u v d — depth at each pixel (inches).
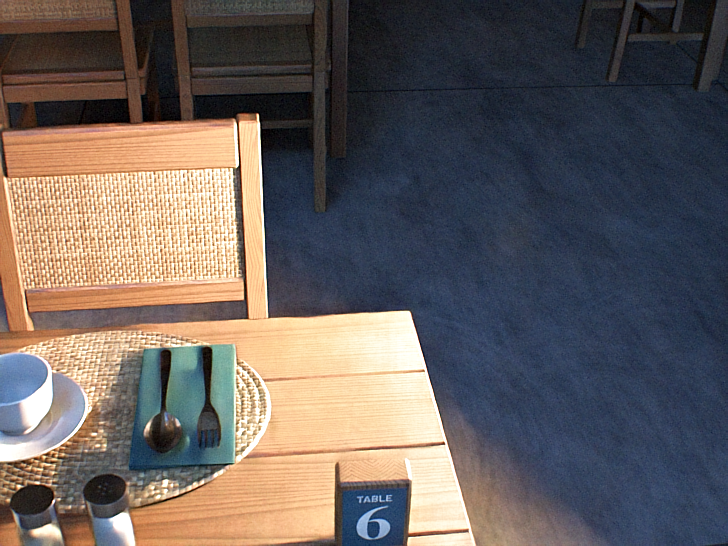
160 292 60.28
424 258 108.64
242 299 61.24
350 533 35.72
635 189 123.41
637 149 133.10
